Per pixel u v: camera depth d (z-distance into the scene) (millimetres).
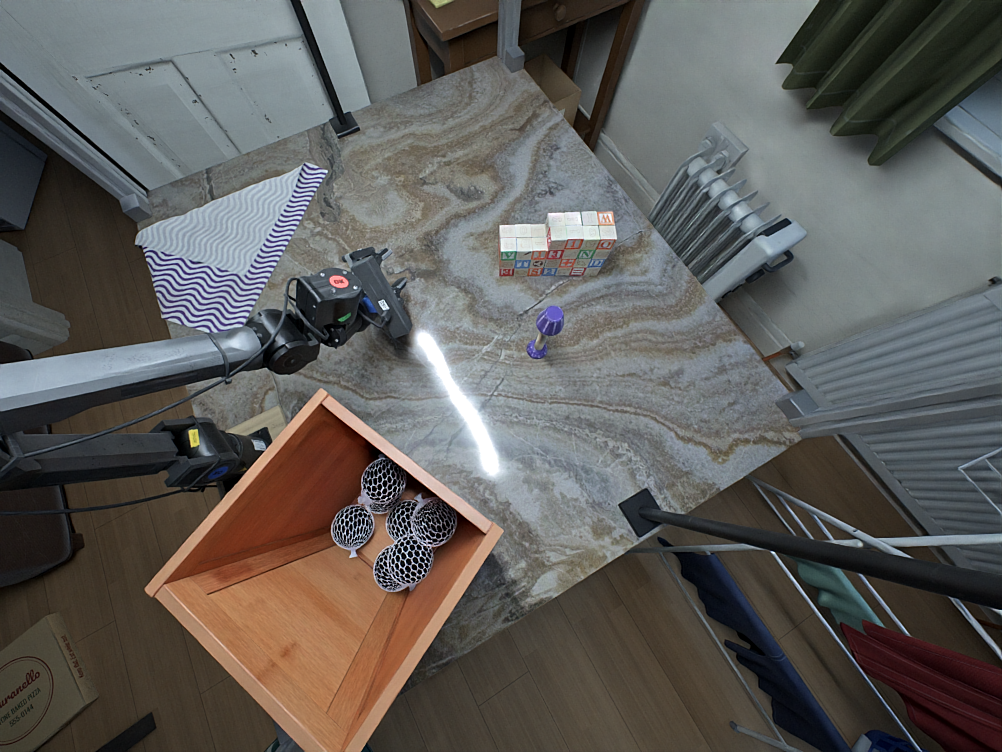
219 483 641
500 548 607
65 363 309
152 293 1565
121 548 1267
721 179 984
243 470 590
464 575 323
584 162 850
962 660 502
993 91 766
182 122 987
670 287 750
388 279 760
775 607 1200
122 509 1305
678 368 698
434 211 811
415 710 1125
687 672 1149
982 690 482
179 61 861
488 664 1159
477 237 790
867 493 1304
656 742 1097
